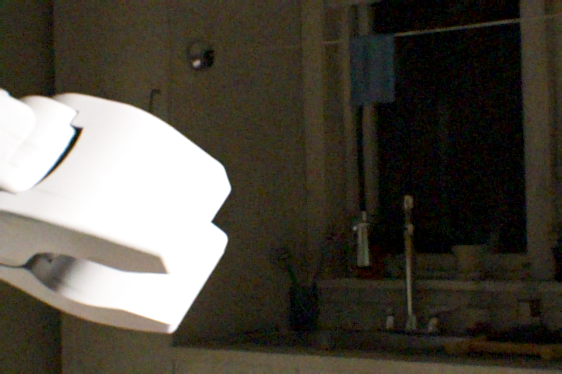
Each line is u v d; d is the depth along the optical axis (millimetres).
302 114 4116
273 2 4029
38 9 4123
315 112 4087
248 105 3927
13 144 651
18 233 641
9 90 4027
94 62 3878
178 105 3704
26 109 665
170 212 627
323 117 4077
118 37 3810
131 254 621
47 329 4107
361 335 3855
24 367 4034
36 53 4111
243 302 3881
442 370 3043
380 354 3266
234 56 3888
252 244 3919
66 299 672
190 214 630
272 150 4002
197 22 3774
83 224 617
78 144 652
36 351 4071
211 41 3815
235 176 3873
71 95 681
